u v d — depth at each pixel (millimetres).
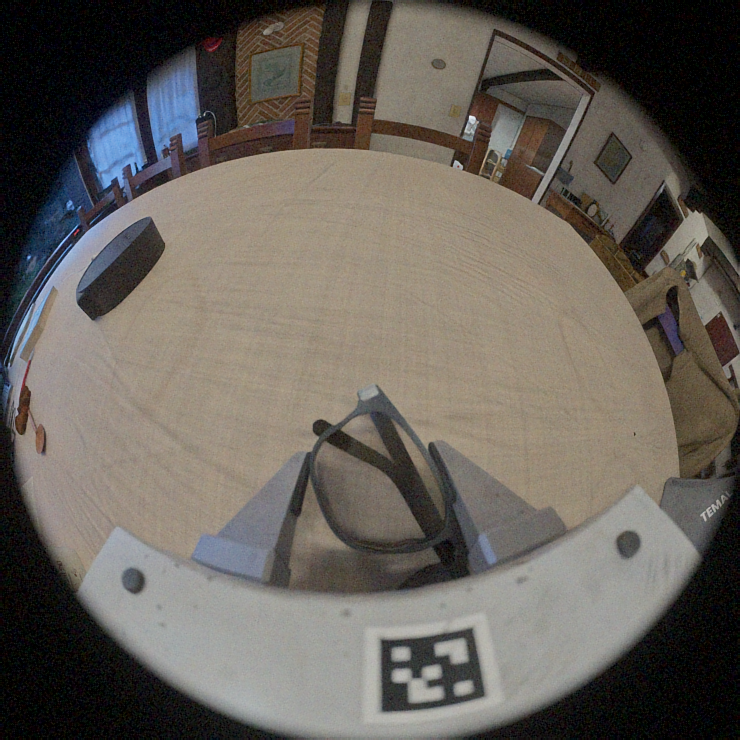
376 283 152
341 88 680
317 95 681
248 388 108
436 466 74
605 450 118
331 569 75
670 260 901
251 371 112
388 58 412
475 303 158
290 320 129
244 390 107
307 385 113
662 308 225
